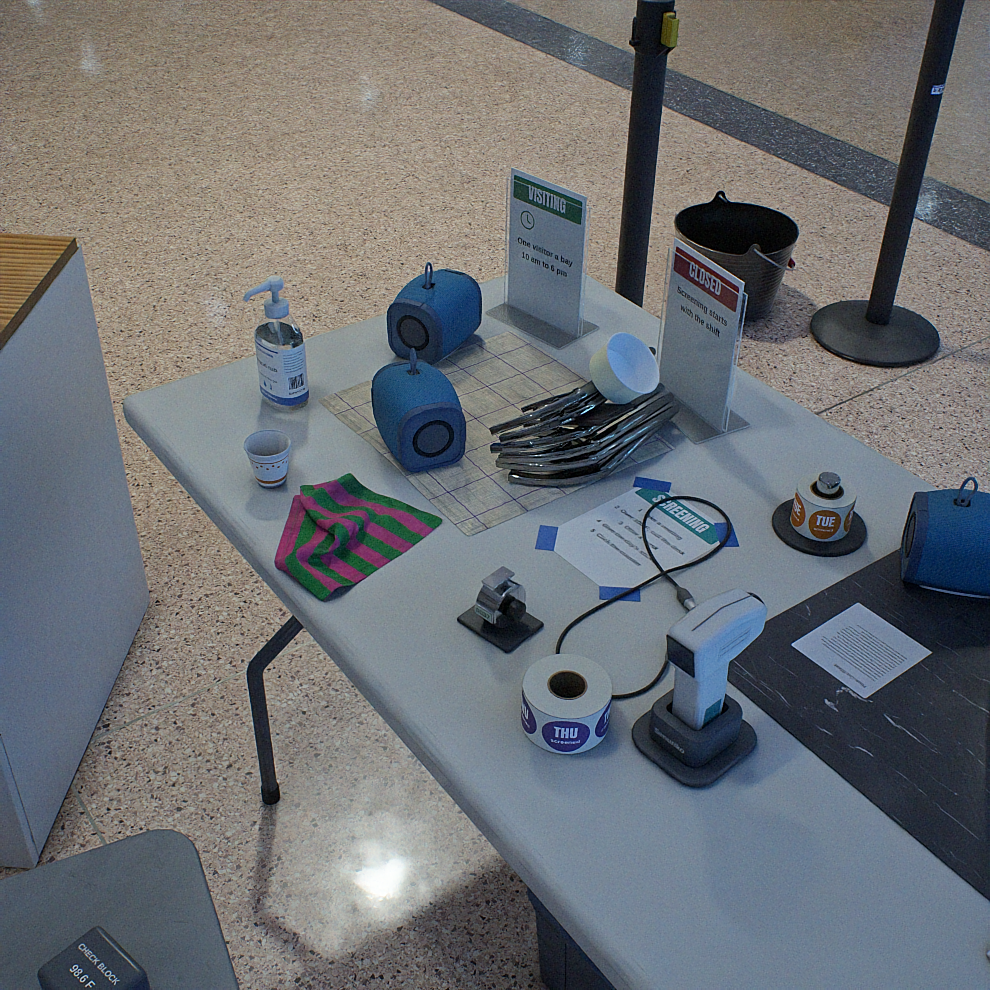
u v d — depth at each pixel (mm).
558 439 1526
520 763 1202
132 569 2352
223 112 4577
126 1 5643
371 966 1848
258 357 1651
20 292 1838
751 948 1048
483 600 1318
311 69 4964
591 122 4561
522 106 4678
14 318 1784
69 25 5354
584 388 1532
